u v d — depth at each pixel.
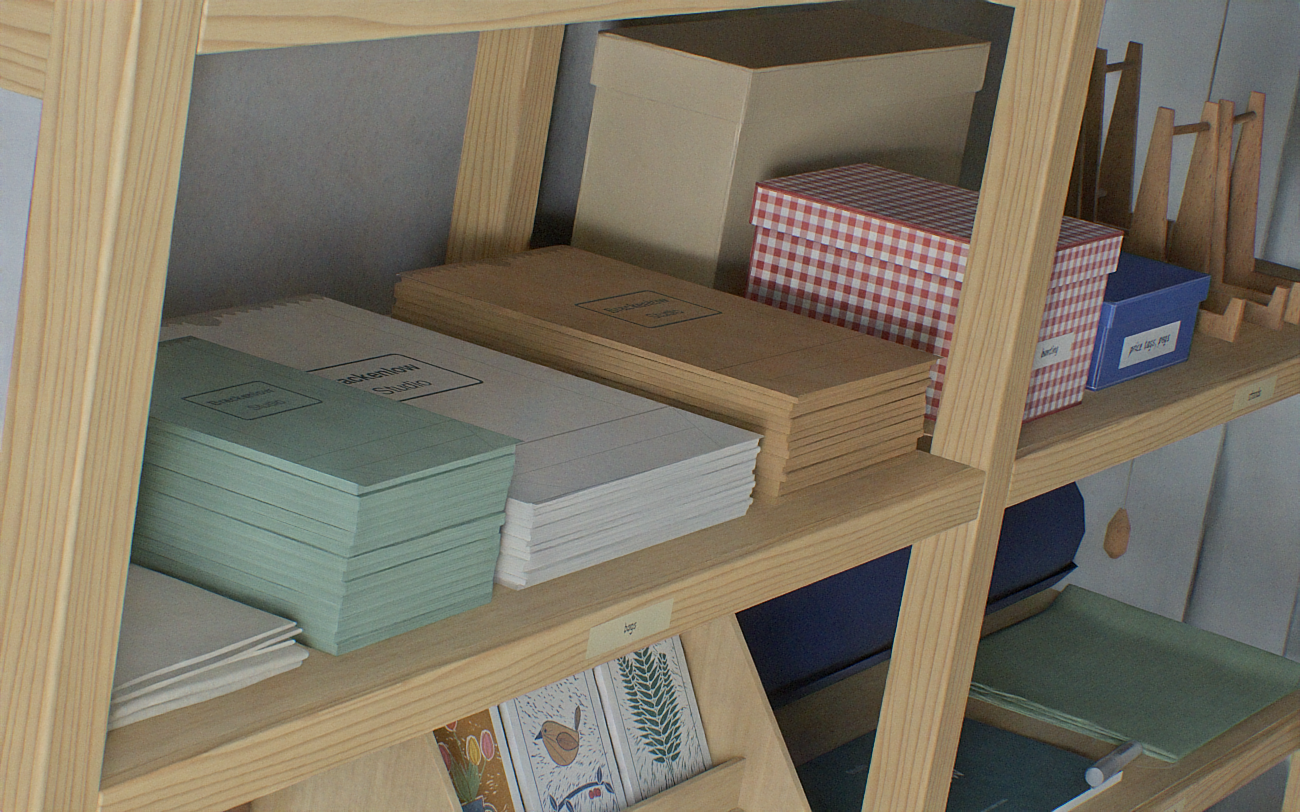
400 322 2.219
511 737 2.207
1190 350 2.767
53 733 1.482
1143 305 2.600
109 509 1.473
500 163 2.461
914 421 2.284
